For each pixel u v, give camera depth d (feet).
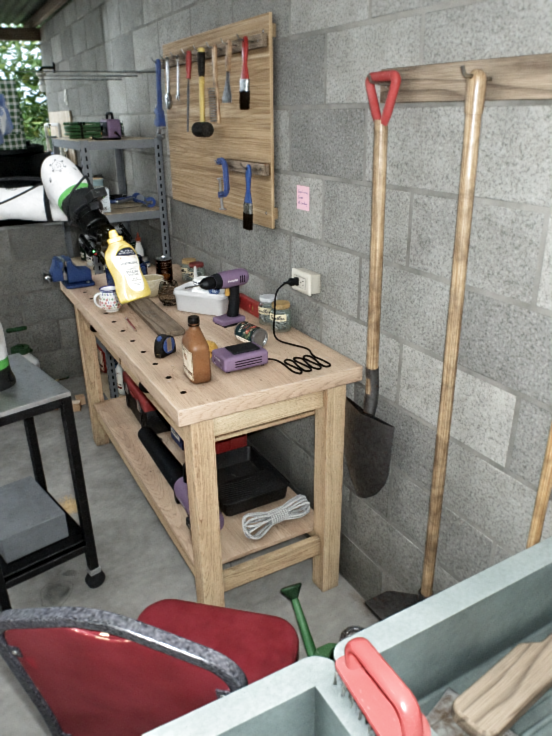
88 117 13.701
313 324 6.734
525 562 3.254
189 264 8.808
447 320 4.545
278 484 7.469
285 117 6.390
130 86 10.662
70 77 14.510
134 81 10.421
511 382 4.410
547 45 3.617
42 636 2.868
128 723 3.205
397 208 5.129
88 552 6.932
